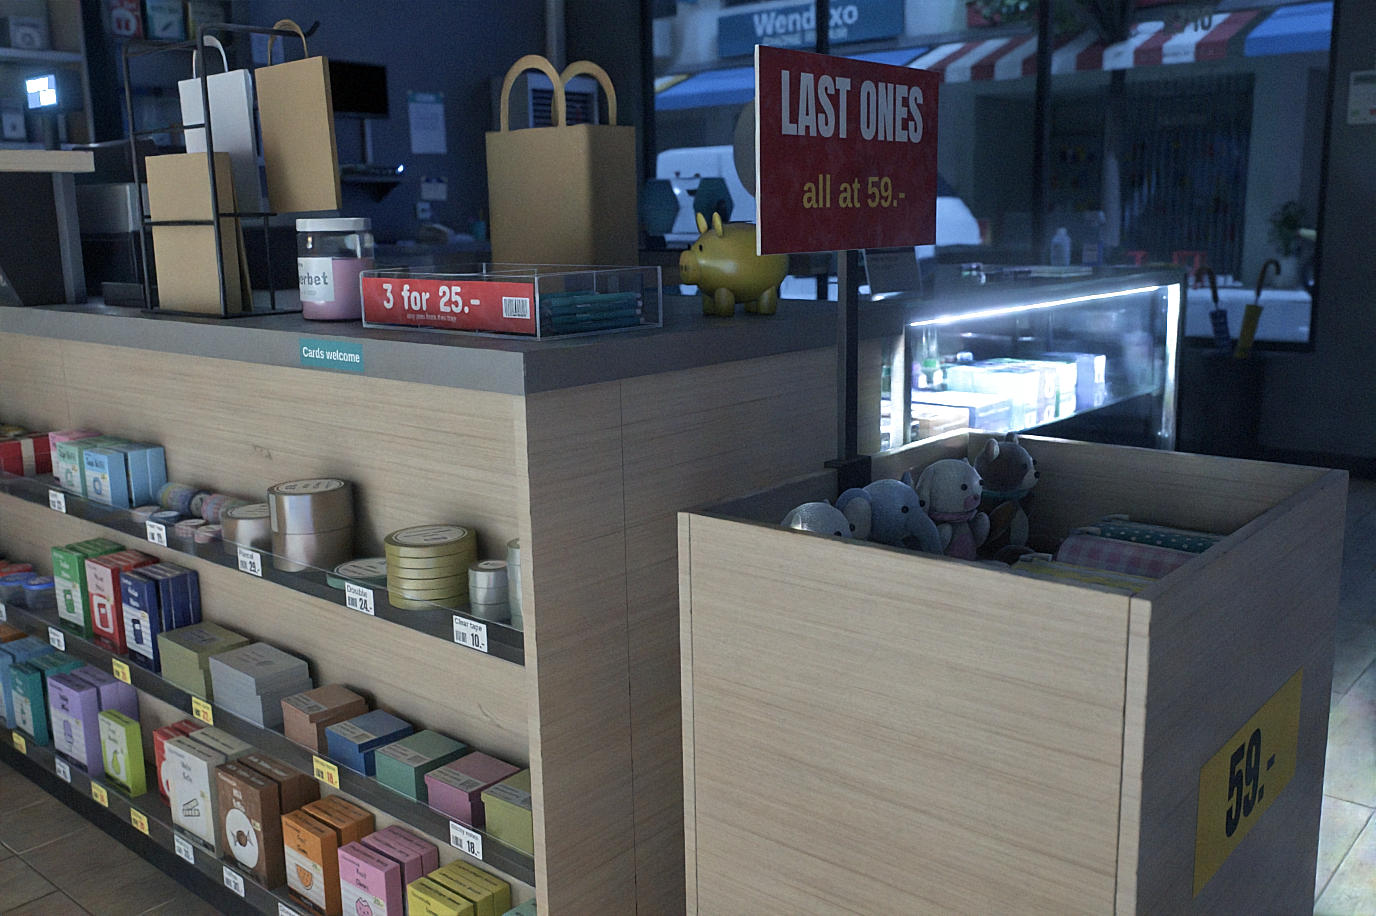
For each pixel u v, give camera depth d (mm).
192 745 1785
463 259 6468
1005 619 964
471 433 1377
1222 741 1055
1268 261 4688
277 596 1714
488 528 1383
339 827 1599
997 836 999
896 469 1449
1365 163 4403
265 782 1664
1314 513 1210
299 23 5634
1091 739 932
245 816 1677
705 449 1342
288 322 1481
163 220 1630
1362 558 3554
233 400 1710
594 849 1274
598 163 1634
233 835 1709
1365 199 4421
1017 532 1458
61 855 2008
